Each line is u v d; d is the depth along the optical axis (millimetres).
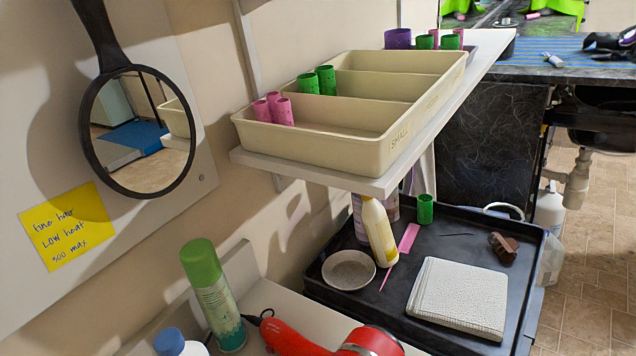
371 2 870
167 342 399
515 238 787
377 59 757
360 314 684
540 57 1314
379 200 775
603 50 1220
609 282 1589
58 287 405
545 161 1485
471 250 776
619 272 1624
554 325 1460
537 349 1390
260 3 519
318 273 782
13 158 349
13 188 354
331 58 779
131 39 417
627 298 1514
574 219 1935
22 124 350
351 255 794
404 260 779
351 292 728
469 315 630
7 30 327
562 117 1234
